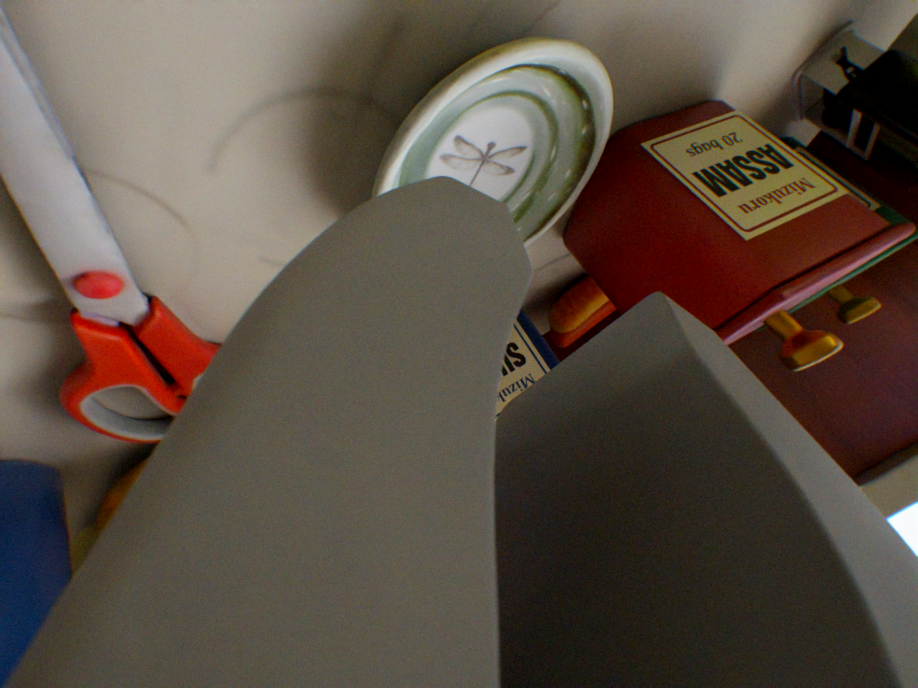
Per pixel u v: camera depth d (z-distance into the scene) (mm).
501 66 98
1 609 138
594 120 135
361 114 115
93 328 122
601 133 139
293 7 87
